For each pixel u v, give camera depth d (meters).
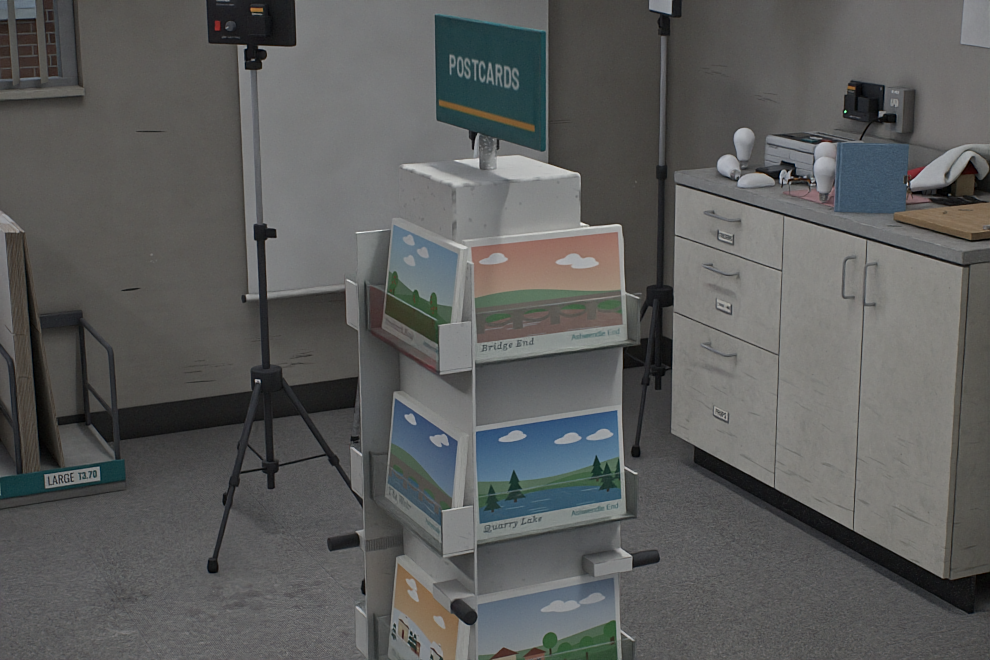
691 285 4.724
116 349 5.148
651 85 5.735
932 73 4.537
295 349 5.397
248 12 4.095
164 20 4.988
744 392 4.542
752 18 5.264
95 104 4.957
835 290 4.123
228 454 5.079
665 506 4.630
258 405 5.382
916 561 3.959
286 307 5.352
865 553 4.270
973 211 4.003
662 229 5.113
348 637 3.840
